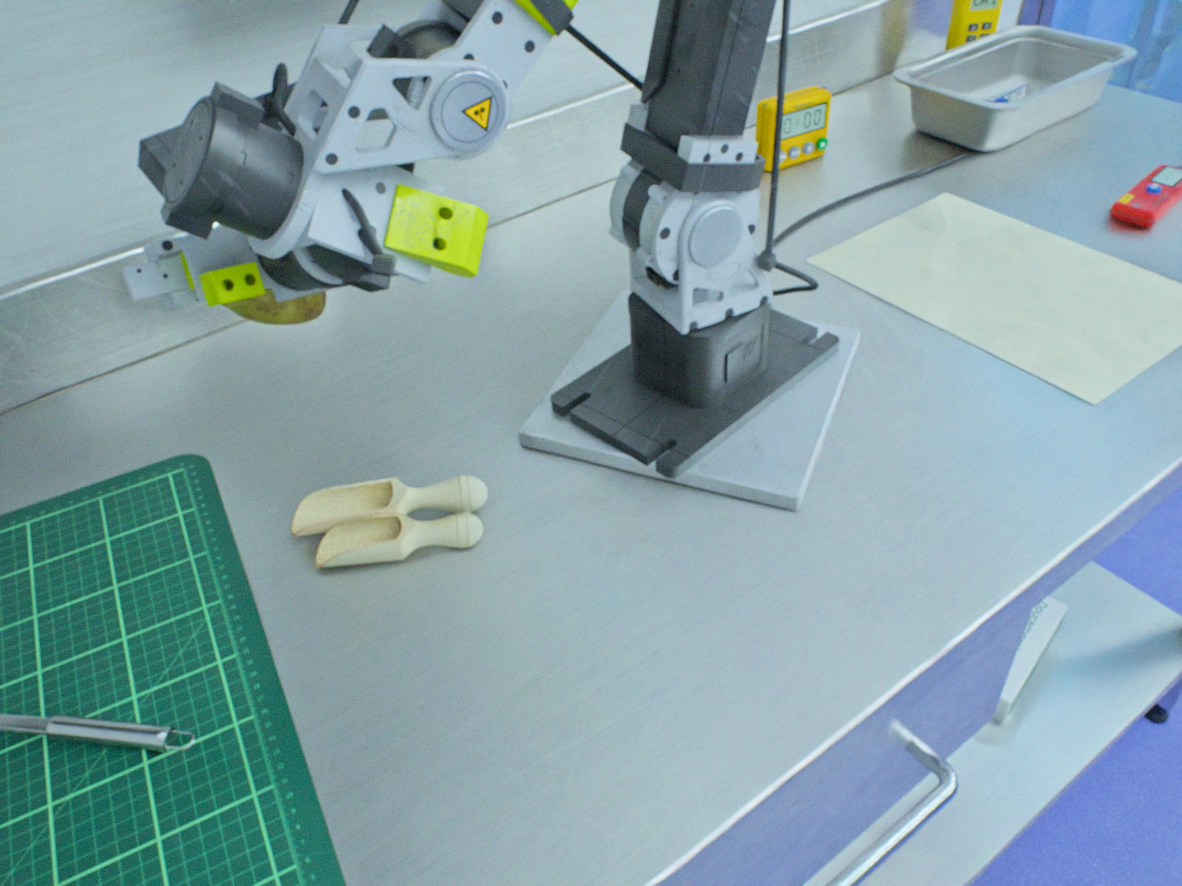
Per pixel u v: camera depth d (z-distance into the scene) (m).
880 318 0.825
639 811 0.490
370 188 0.512
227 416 0.774
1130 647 1.375
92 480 0.722
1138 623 1.406
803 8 1.162
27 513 0.693
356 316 0.880
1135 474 0.658
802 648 0.563
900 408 0.729
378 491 0.669
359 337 0.853
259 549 0.654
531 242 0.970
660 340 0.691
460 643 0.581
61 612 0.617
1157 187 0.931
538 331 0.842
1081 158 1.040
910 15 1.238
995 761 1.251
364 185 0.510
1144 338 0.777
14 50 0.703
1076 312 0.812
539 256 0.946
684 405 0.707
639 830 0.483
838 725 0.522
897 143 1.099
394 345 0.839
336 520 0.638
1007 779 1.231
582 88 1.024
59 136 0.748
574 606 0.598
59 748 0.538
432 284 0.917
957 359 0.772
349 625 0.597
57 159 0.755
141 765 0.526
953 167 1.042
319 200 0.493
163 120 0.788
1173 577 1.720
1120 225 0.923
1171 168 0.970
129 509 0.690
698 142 0.577
